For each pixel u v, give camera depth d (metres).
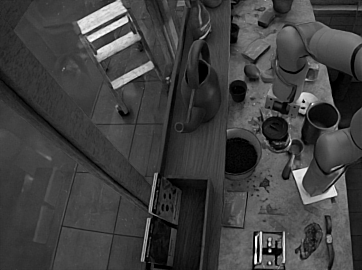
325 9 1.555
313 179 0.828
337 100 2.064
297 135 1.052
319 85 1.138
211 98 0.714
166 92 2.365
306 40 0.536
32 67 0.368
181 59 0.904
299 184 0.953
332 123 0.975
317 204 0.914
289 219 0.912
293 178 0.977
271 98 0.731
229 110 1.168
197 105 0.708
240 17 1.432
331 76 2.107
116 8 1.960
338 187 0.924
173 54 1.169
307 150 1.015
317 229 0.875
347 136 0.664
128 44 2.062
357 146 0.582
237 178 0.961
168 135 0.765
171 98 0.797
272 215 0.931
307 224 0.890
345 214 0.876
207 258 0.596
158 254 0.556
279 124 0.781
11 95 0.353
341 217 0.874
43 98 0.394
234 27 1.324
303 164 0.993
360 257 1.522
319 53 0.480
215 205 0.661
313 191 0.881
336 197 0.910
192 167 0.721
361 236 1.579
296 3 1.411
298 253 0.852
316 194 0.902
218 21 0.967
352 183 1.749
